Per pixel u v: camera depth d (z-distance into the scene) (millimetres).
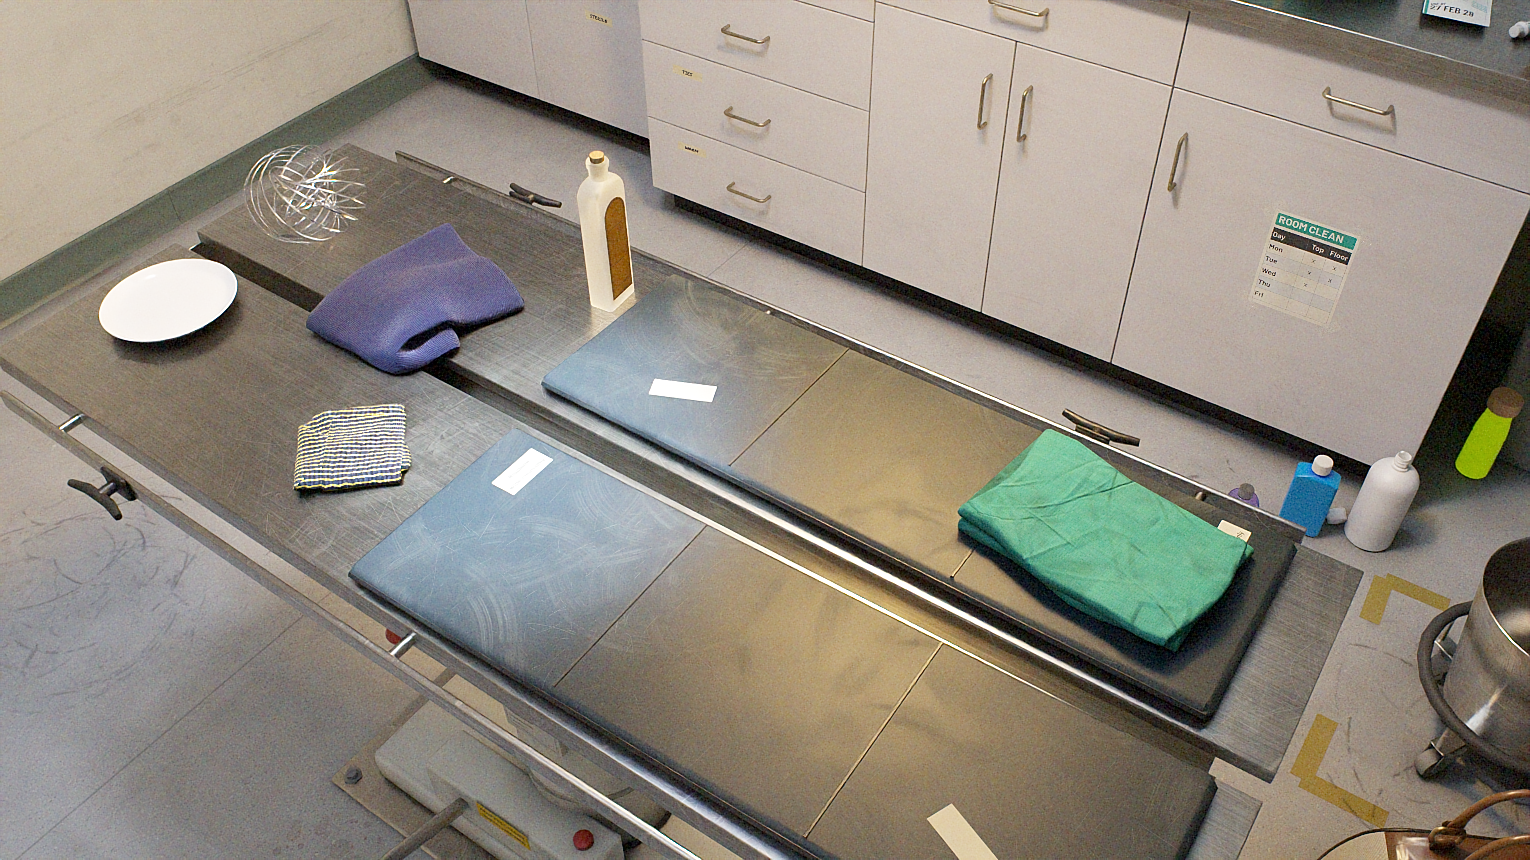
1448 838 1645
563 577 1179
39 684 2125
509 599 1160
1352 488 2442
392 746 1950
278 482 1303
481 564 1191
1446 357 2129
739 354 1414
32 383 1443
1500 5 1958
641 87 3137
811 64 2566
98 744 2037
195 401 1397
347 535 1249
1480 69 1807
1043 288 2557
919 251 2693
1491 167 1903
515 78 3396
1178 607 1107
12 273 2838
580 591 1166
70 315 1516
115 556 2339
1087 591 1126
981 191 2505
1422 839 1665
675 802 1038
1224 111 2109
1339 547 2331
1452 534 2351
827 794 1010
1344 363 2253
